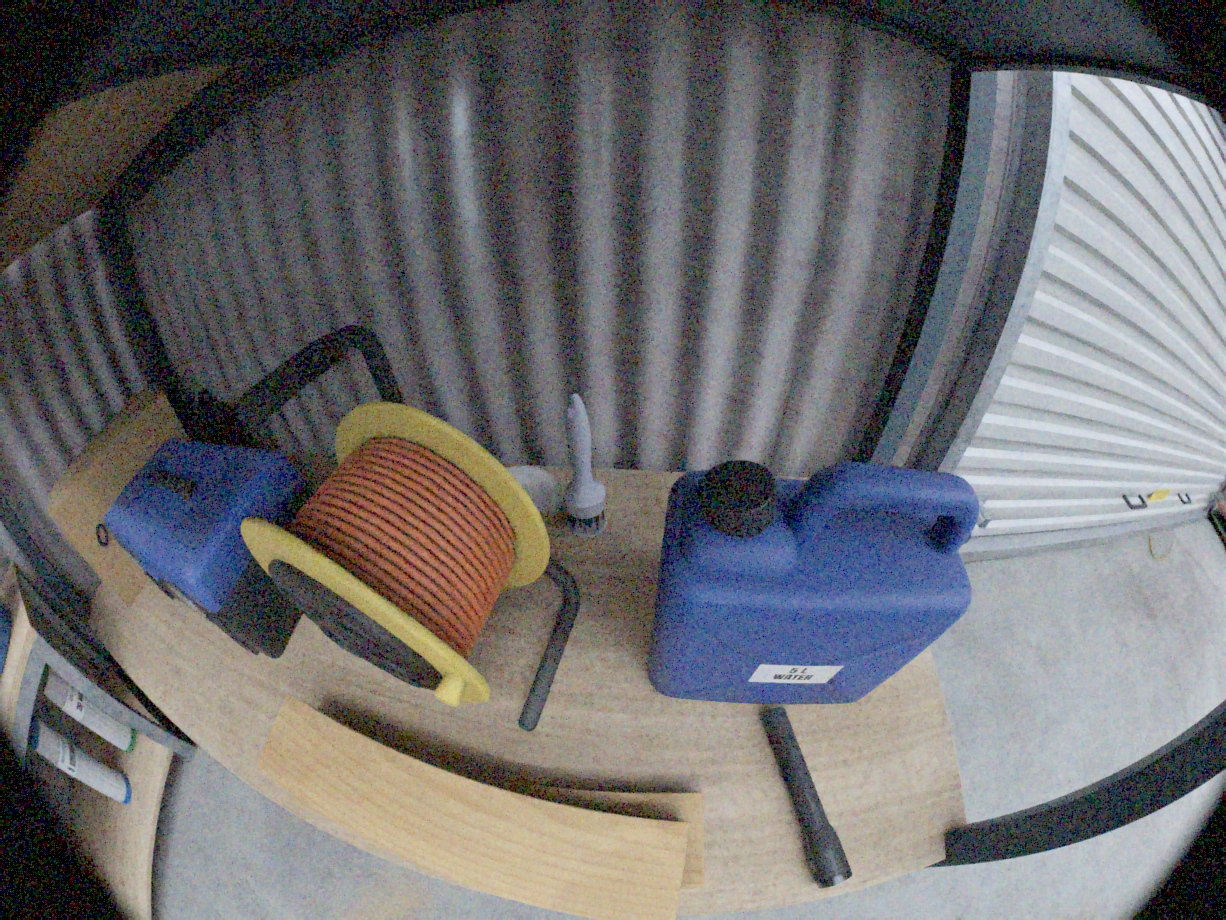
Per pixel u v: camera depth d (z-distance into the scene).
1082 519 0.618
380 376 0.305
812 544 0.257
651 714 0.355
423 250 0.440
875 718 0.329
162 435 0.419
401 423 0.284
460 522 0.280
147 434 0.384
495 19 0.251
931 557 0.242
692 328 0.495
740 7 0.237
